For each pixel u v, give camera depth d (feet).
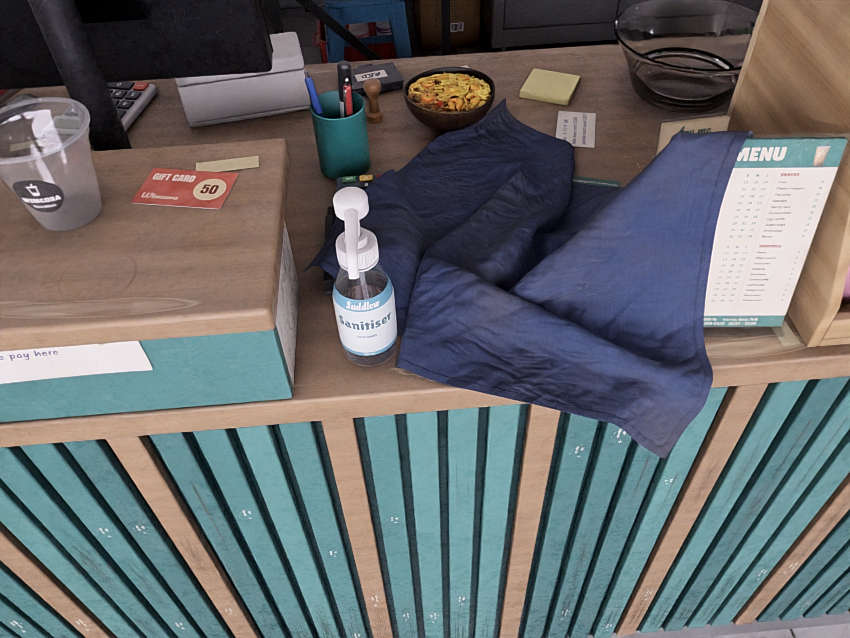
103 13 2.677
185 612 3.642
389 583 3.637
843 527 3.453
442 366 2.397
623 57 3.830
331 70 3.829
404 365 2.385
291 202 3.058
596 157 3.215
